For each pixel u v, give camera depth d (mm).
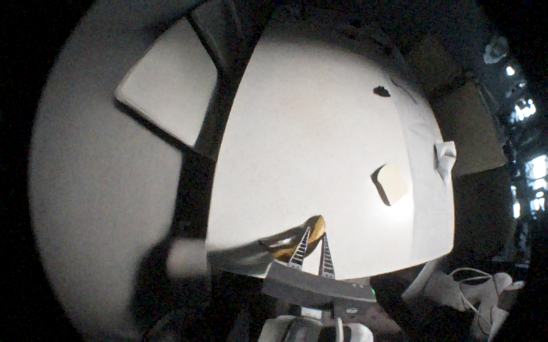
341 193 330
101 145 201
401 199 327
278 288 116
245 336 678
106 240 208
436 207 320
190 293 635
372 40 533
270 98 390
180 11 284
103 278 151
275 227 311
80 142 124
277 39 482
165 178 536
